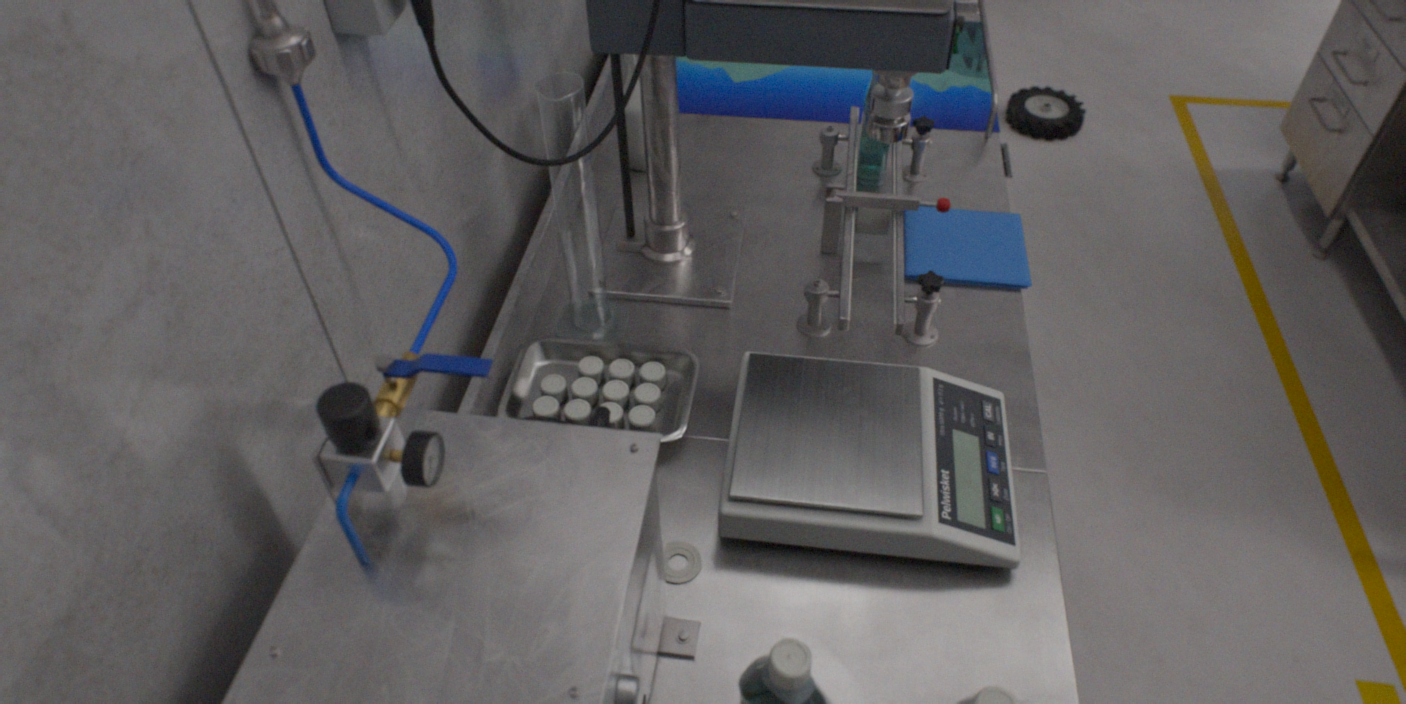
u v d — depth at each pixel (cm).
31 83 54.2
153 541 67.9
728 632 99.8
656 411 121.2
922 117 150.4
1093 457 222.0
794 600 102.2
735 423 111.8
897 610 101.1
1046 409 232.8
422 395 113.8
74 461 59.8
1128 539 206.1
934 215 147.5
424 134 107.8
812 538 103.9
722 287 135.5
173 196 66.8
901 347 128.7
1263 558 202.0
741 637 99.3
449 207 117.0
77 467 60.1
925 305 124.7
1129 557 202.9
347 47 88.9
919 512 100.9
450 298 120.0
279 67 73.8
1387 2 239.5
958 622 99.9
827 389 113.6
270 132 77.8
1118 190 295.2
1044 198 293.1
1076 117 313.4
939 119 168.4
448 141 114.9
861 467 105.3
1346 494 213.0
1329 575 198.8
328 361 90.6
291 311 83.4
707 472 114.6
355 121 91.7
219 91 70.8
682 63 184.5
